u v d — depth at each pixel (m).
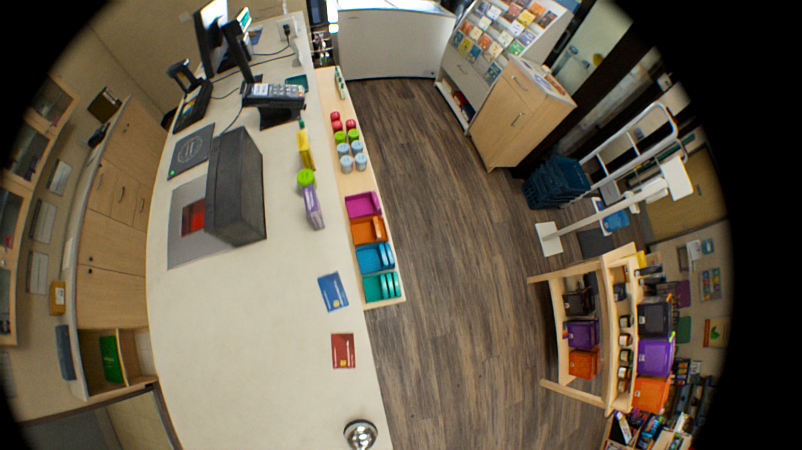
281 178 0.545
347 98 0.806
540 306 1.414
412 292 1.427
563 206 1.463
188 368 0.473
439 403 1.324
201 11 0.167
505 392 1.326
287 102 0.492
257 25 0.726
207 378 0.471
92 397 0.497
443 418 1.307
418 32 1.118
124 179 0.980
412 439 1.286
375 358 1.369
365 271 0.695
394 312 1.409
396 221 1.491
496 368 1.354
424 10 0.876
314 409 0.467
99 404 0.636
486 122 1.251
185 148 0.559
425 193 1.523
